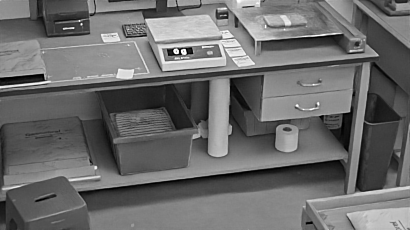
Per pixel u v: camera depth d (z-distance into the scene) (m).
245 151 4.054
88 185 3.763
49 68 3.476
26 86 3.317
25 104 4.236
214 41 3.544
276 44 3.739
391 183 4.179
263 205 3.988
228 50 3.666
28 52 3.546
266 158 3.997
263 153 4.039
